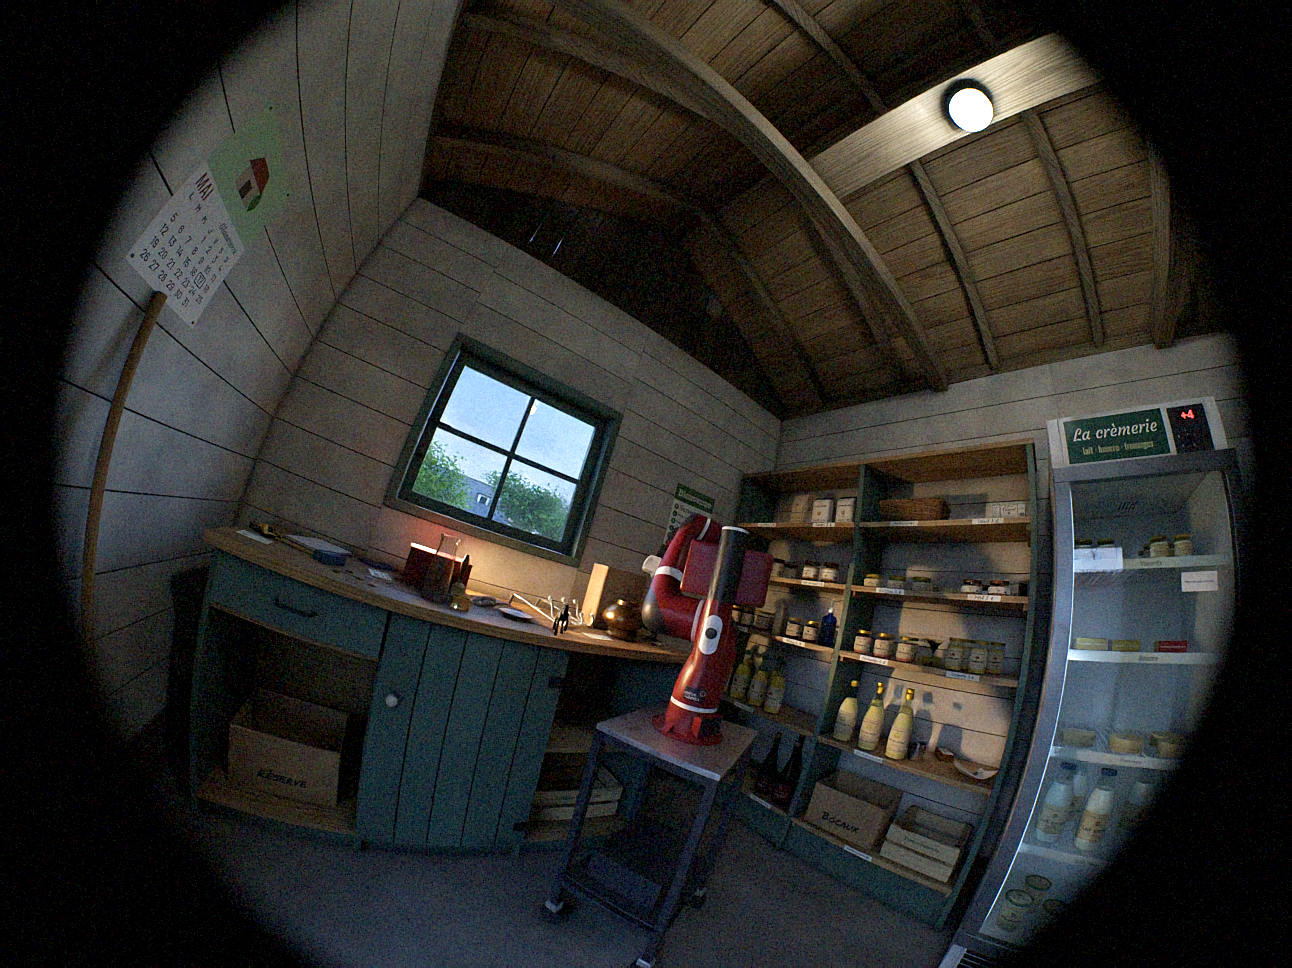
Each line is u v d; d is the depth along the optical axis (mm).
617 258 2008
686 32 862
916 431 1832
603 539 1817
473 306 1528
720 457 2321
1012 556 1229
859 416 2185
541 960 501
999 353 1511
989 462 1312
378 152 814
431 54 650
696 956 593
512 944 530
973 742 1050
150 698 414
